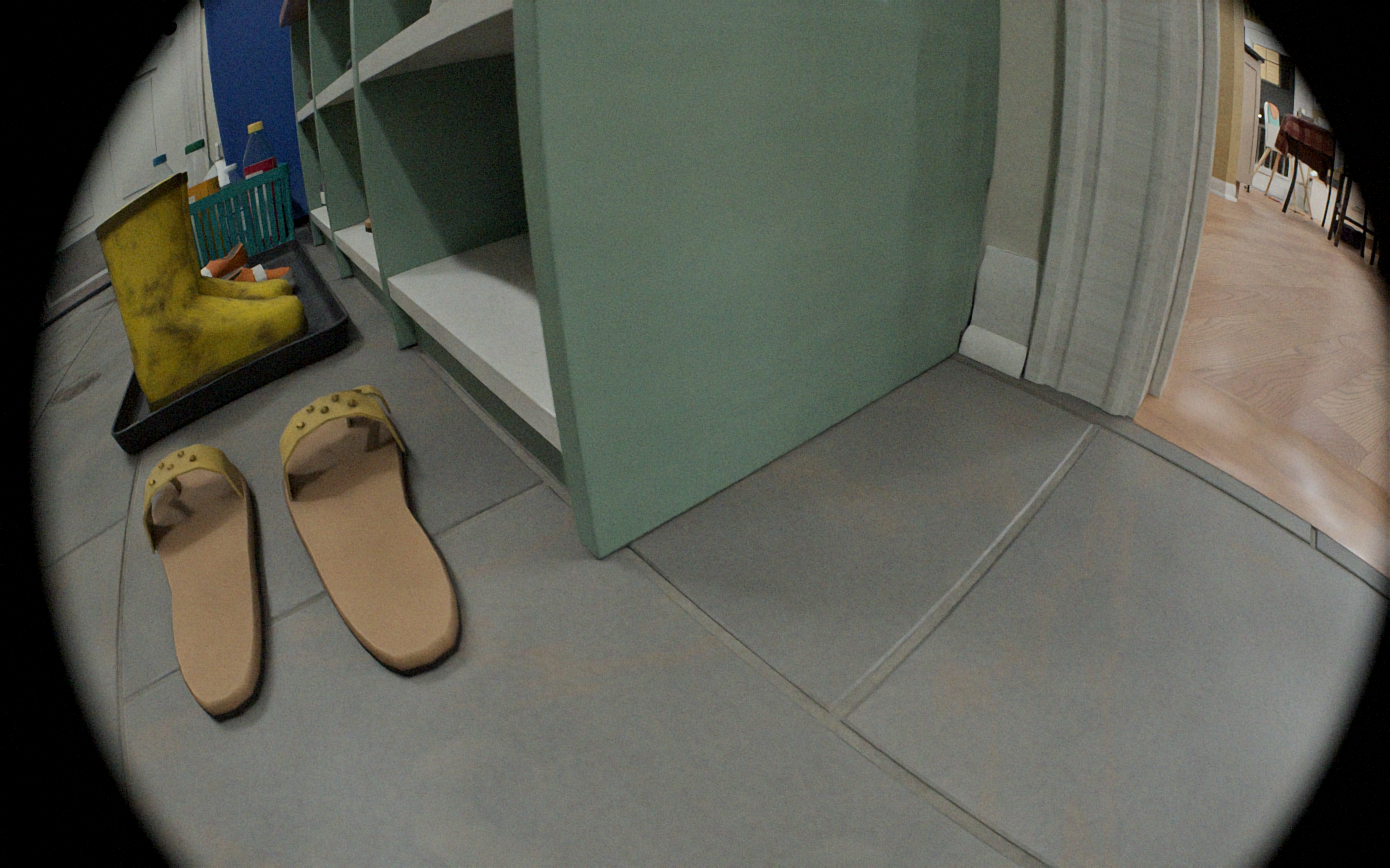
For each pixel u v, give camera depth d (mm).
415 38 248
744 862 173
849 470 350
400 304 447
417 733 210
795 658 246
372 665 235
